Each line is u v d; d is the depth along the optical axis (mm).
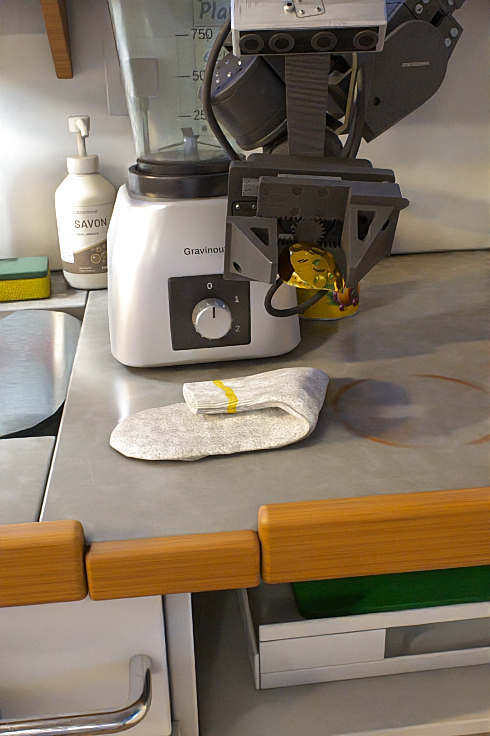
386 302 850
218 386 634
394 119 569
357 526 466
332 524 464
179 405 611
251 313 682
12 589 457
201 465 543
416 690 612
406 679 622
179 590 470
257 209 512
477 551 483
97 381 676
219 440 557
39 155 925
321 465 540
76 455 559
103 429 595
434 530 474
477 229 1018
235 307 673
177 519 484
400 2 558
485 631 660
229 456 554
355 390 648
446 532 475
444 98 951
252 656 616
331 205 509
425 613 607
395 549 476
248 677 627
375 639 610
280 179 501
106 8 875
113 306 682
